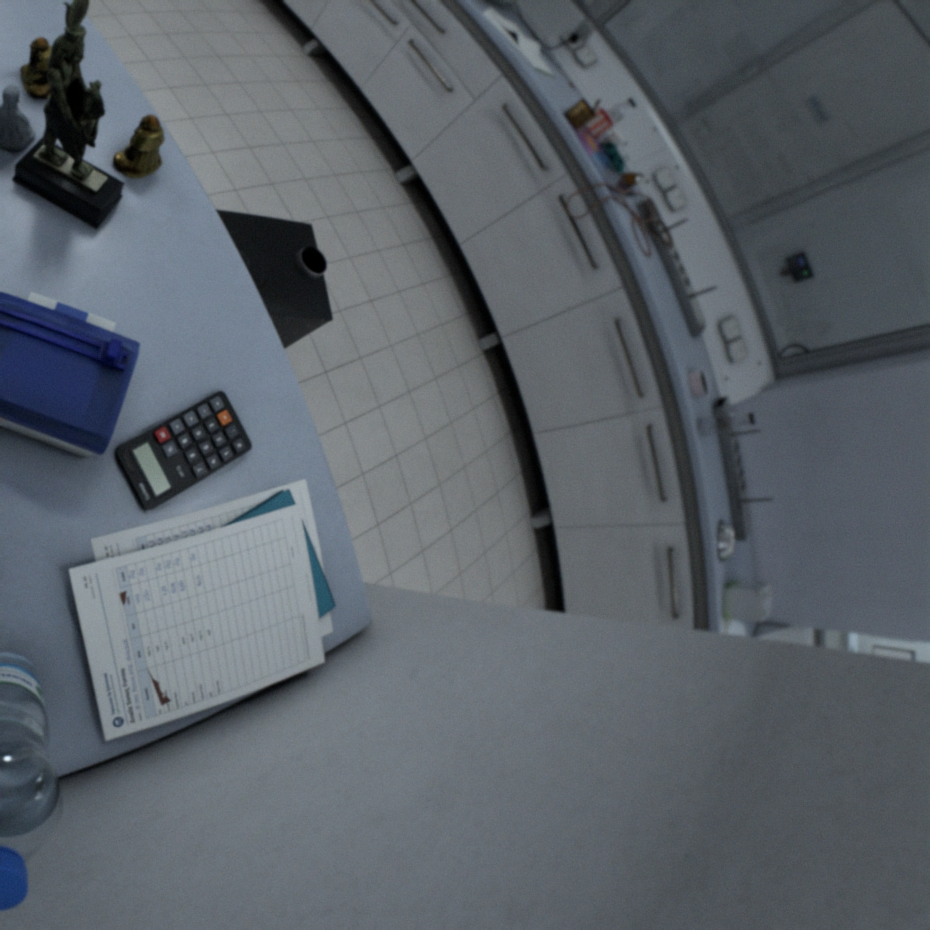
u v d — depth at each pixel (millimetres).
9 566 516
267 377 556
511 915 102
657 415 737
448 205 1417
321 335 1519
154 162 585
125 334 559
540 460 1308
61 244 576
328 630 508
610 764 131
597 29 669
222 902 236
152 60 1709
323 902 194
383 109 1504
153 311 565
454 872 154
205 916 229
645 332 732
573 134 736
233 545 505
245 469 538
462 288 1590
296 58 1770
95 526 524
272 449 542
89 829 386
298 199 1610
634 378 796
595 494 1043
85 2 324
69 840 378
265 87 1713
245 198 1598
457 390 1510
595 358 956
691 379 610
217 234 586
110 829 376
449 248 1621
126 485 532
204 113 1664
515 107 909
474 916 117
